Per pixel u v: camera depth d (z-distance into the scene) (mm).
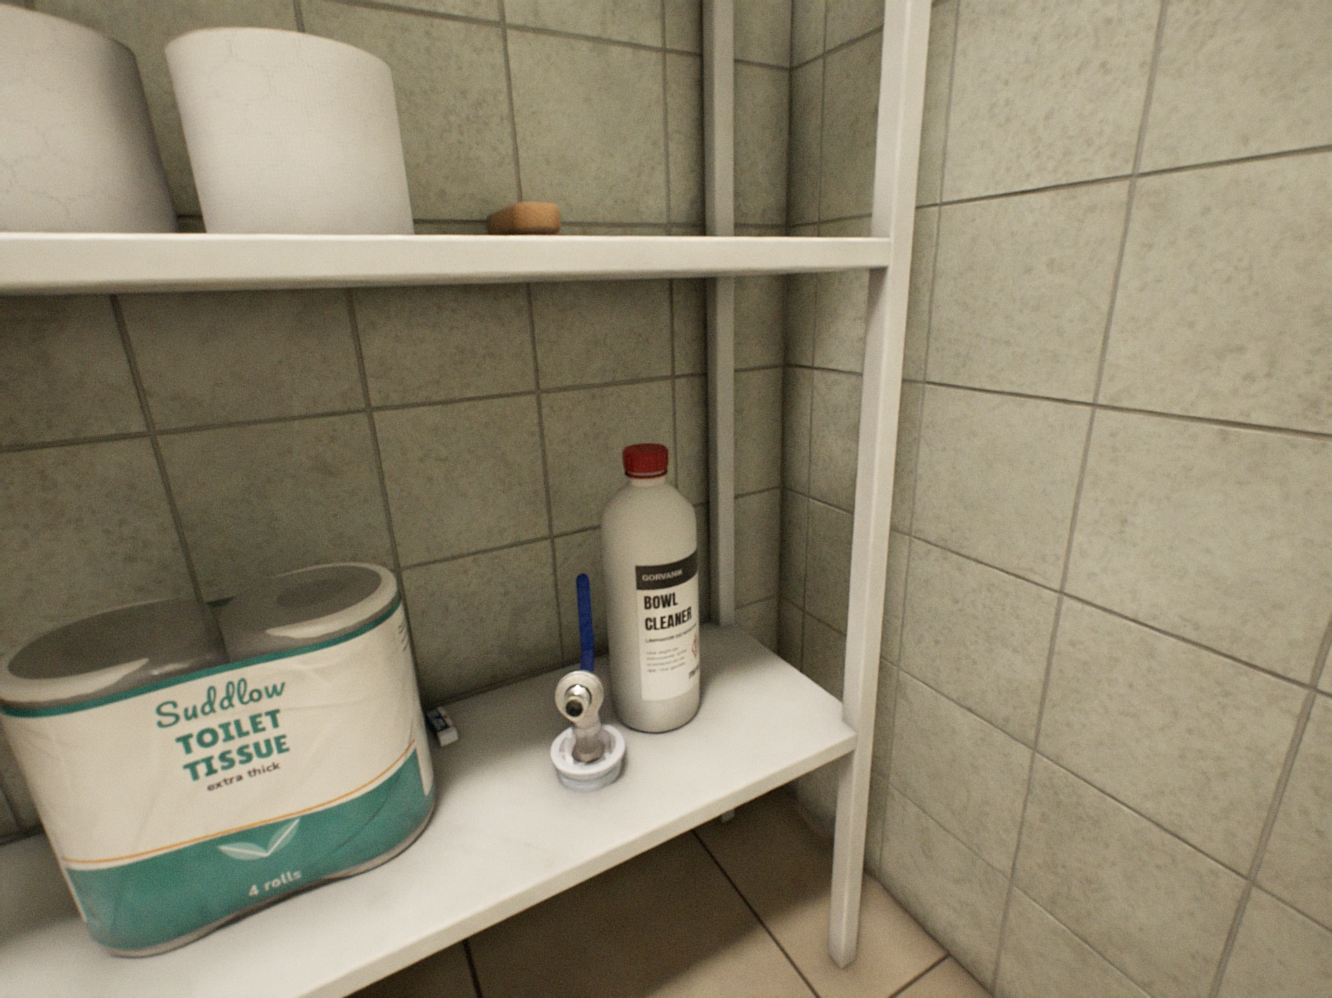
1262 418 382
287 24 460
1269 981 431
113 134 317
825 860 807
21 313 431
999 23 473
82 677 352
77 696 349
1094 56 424
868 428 507
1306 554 375
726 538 743
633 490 544
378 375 547
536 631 685
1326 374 354
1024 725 560
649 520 529
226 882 413
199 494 506
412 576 605
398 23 491
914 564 636
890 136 441
